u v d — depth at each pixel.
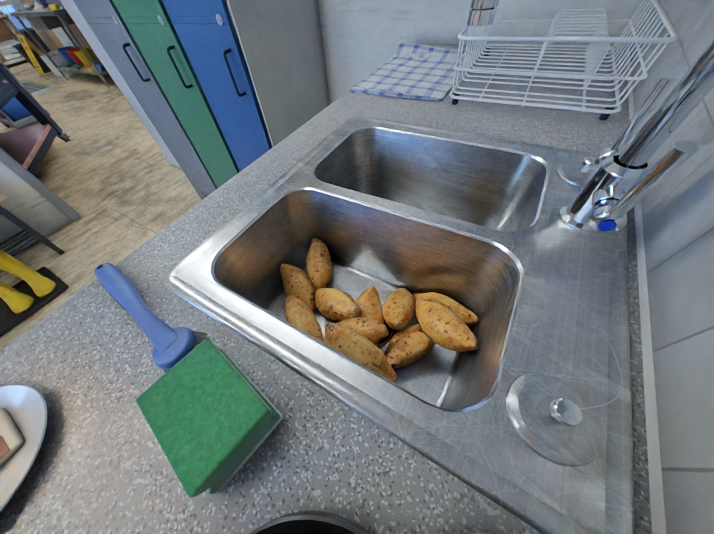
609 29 0.691
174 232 0.408
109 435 0.239
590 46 0.637
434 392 0.389
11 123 3.070
